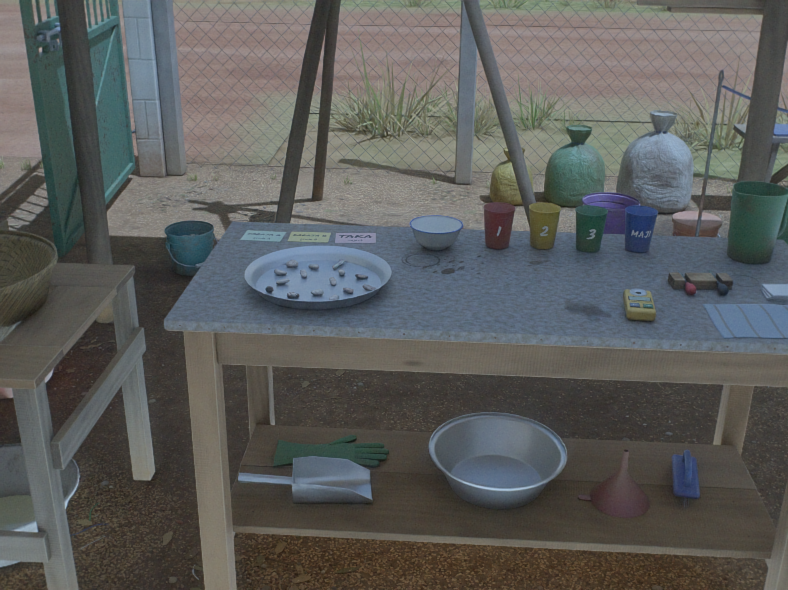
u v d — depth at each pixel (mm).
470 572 2362
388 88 6883
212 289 1994
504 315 1891
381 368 1902
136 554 2408
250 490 2270
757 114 3212
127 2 5122
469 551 2437
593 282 2057
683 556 2429
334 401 3140
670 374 1867
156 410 3071
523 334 1812
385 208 5045
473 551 2437
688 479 2231
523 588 2310
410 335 1828
